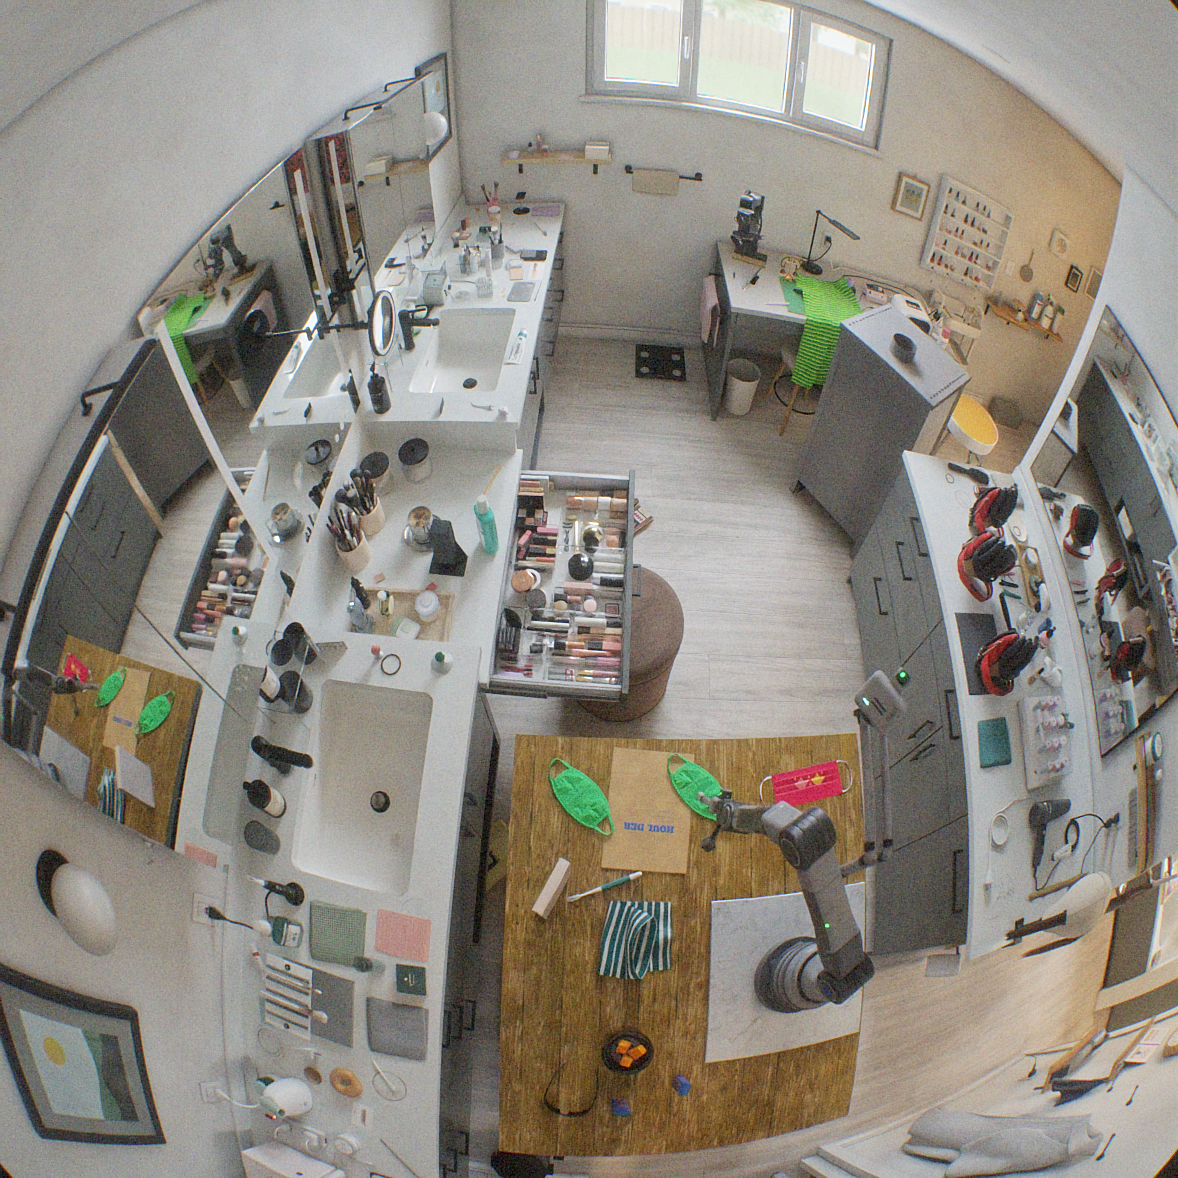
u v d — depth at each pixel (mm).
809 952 1045
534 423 2553
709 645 2595
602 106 2347
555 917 1310
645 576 2235
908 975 1783
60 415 577
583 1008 1186
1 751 415
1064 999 1404
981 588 1731
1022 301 2610
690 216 2866
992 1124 610
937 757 1674
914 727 1880
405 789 1546
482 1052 1716
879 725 936
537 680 1757
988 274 2638
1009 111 1558
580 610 1935
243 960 1088
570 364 3494
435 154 2184
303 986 1008
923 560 1923
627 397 3351
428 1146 868
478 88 2254
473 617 1788
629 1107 1029
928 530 1849
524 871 1368
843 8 1500
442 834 1322
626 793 1469
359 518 1784
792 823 903
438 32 1778
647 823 1429
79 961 458
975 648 1615
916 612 1960
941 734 1672
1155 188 404
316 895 1216
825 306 2653
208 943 969
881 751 1025
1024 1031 1401
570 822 1434
